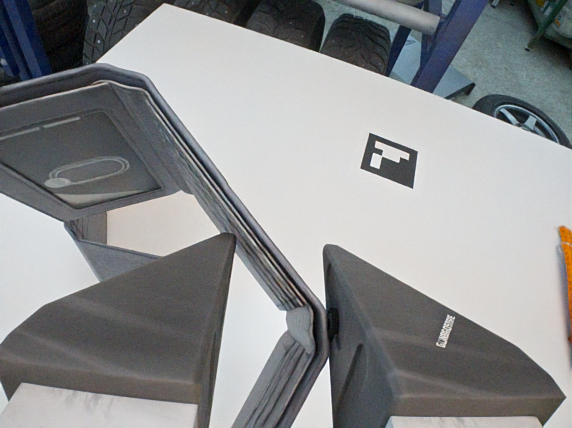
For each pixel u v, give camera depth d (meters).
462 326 0.063
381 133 0.499
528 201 0.481
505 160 0.521
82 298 0.055
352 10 2.504
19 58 0.970
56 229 0.334
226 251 0.086
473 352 0.055
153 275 0.068
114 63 0.480
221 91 0.486
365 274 0.083
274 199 0.402
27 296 0.295
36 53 0.900
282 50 0.568
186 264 0.075
